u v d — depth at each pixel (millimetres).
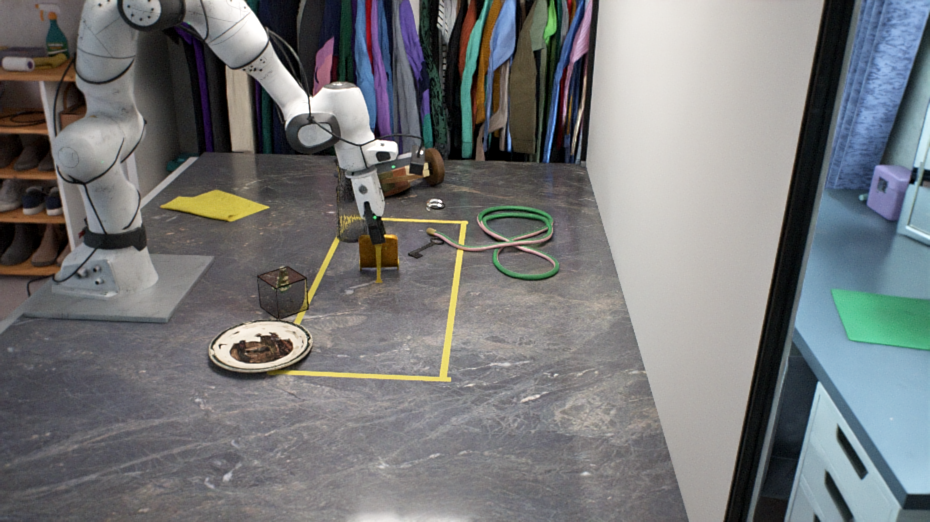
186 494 1218
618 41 2066
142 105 3128
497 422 1401
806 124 738
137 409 1413
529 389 1495
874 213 2331
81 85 1598
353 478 1261
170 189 2431
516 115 2831
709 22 1172
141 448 1315
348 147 1724
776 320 816
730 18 1065
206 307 1759
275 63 1719
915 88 2371
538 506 1211
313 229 2169
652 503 1221
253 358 1559
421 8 2900
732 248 1023
